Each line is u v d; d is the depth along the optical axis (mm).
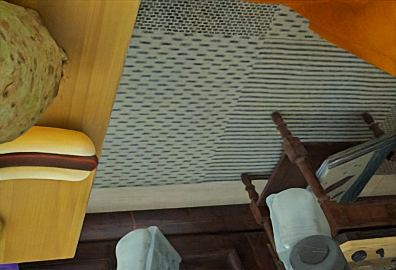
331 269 147
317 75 1806
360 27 932
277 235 161
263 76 1743
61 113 629
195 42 1579
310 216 162
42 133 606
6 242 759
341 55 1772
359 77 1867
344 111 1969
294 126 1952
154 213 2056
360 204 1638
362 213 1611
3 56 437
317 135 2022
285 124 1828
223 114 1813
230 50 1634
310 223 161
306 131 1989
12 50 442
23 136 597
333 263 147
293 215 163
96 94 623
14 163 607
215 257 2012
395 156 1858
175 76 1646
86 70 597
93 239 1933
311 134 2008
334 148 1830
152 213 2054
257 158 2020
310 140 2031
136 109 1695
